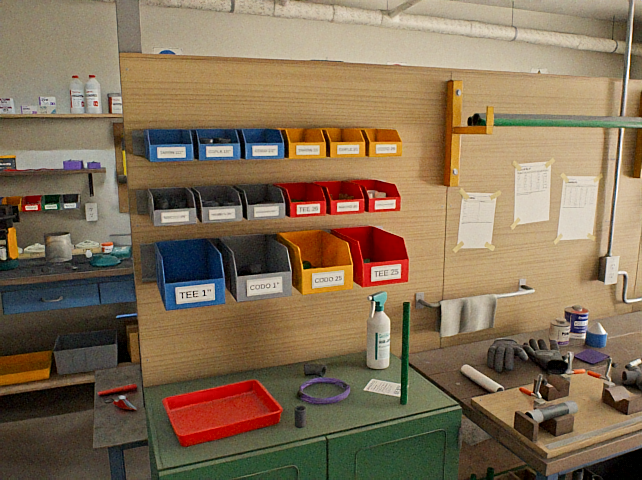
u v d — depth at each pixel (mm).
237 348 1670
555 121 1733
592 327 1958
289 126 1602
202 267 1562
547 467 1262
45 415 3181
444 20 4021
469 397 1590
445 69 1762
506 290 2037
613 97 2066
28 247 3362
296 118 1606
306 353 1764
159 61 1434
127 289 3103
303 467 1298
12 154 3333
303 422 1350
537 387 1424
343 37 4006
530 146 1955
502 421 1420
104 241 3637
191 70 1469
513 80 1874
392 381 1607
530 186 1988
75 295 3001
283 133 1457
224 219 1397
